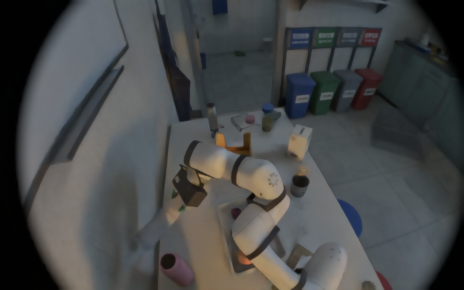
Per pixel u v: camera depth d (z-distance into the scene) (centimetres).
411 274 122.3
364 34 219.6
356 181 183.2
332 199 88.0
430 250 131.9
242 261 66.6
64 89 36.9
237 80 336.0
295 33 207.6
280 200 45.5
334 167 196.2
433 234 140.7
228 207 86.4
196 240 77.0
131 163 69.0
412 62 217.9
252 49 436.7
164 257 55.7
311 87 223.5
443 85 183.1
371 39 225.3
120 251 51.3
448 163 192.7
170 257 59.2
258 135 120.3
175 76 147.3
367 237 145.5
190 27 187.9
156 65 122.3
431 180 178.7
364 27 213.8
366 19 210.8
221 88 317.7
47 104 31.6
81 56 43.6
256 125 127.3
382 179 183.3
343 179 185.5
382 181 181.7
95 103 43.8
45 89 31.1
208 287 65.1
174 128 127.6
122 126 65.9
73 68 40.3
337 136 228.6
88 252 38.4
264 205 44.2
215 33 398.8
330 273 41.2
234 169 46.6
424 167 190.9
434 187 172.7
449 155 194.7
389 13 208.0
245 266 69.8
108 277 43.0
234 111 270.6
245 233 41.6
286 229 79.2
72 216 36.0
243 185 46.4
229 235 78.1
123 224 56.1
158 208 89.0
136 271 57.4
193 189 59.0
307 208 85.4
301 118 254.9
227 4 357.8
